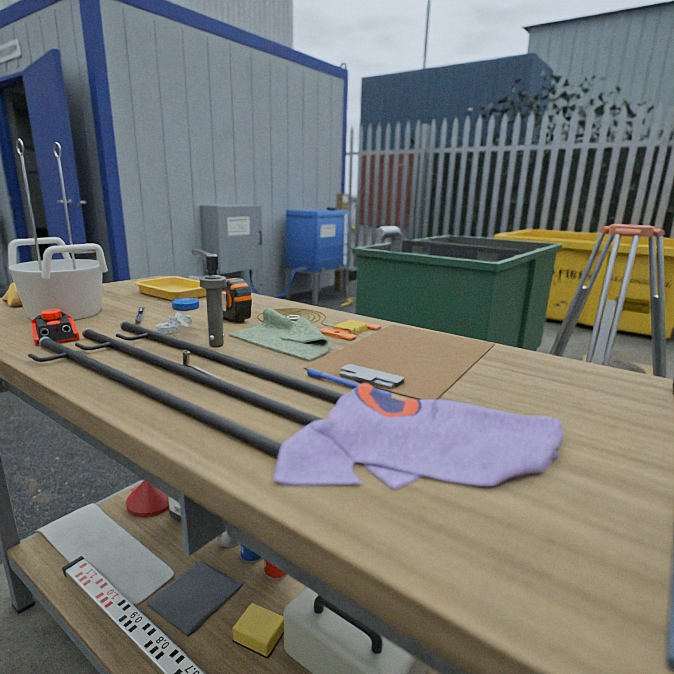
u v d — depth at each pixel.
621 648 0.301
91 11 3.181
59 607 1.079
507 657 0.298
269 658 0.974
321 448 0.505
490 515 0.423
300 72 4.858
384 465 0.485
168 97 3.754
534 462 0.479
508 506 0.436
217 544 1.283
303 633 0.920
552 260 3.150
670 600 0.333
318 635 0.897
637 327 4.044
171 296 1.185
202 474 0.473
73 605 1.085
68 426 0.947
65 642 1.228
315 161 5.323
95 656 0.981
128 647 0.989
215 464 0.490
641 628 0.315
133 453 0.552
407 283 2.503
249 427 0.568
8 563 1.256
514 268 2.459
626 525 0.414
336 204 5.449
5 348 0.819
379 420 0.541
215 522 0.685
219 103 4.147
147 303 1.164
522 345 2.835
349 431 0.519
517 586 0.346
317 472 0.475
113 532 1.312
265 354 0.823
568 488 0.465
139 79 3.539
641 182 4.883
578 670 0.286
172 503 1.353
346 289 5.389
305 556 0.400
